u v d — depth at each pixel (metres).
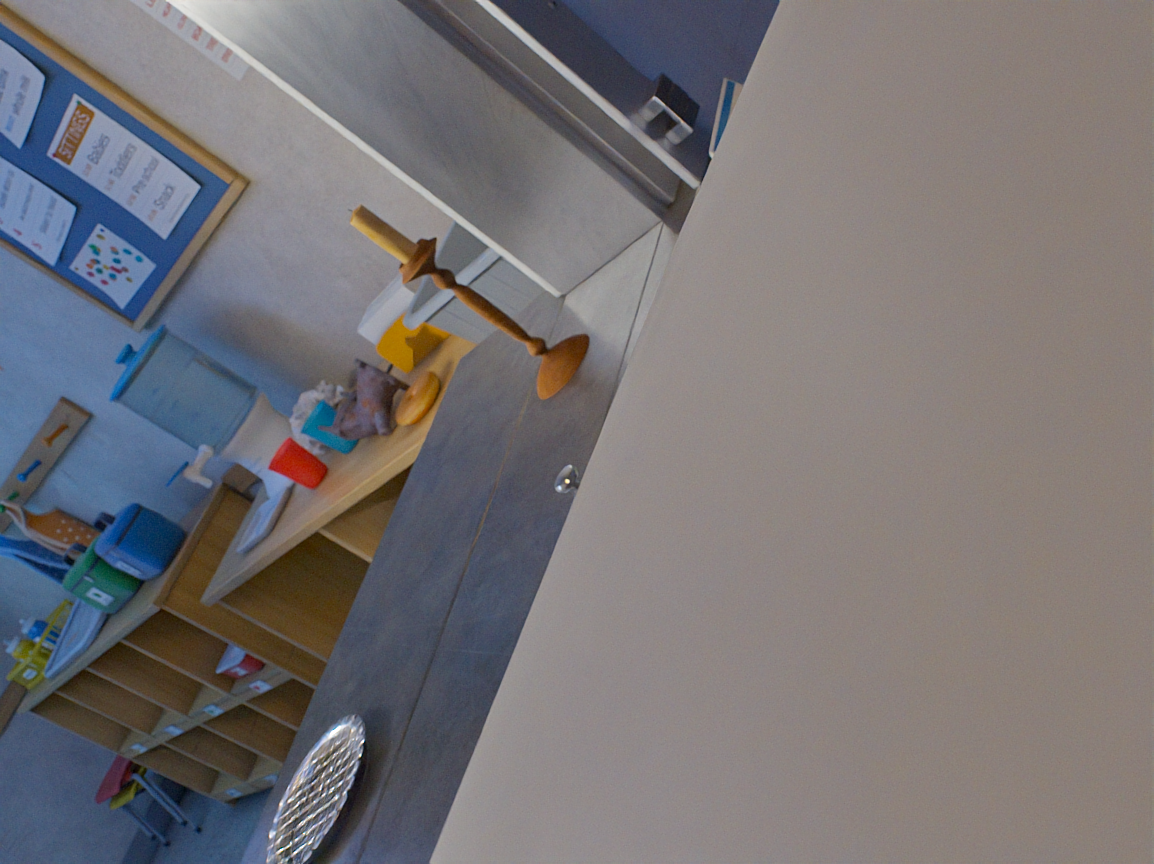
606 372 0.717
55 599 3.629
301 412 2.062
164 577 2.540
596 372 0.732
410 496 0.913
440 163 0.813
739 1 1.031
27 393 2.628
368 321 1.836
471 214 0.846
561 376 0.768
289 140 1.785
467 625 0.660
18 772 3.977
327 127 1.743
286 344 2.217
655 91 0.755
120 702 3.288
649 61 0.885
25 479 2.803
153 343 2.033
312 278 2.038
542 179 0.801
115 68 1.758
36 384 2.585
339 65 0.767
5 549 3.171
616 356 0.719
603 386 0.707
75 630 3.156
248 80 1.709
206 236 1.991
